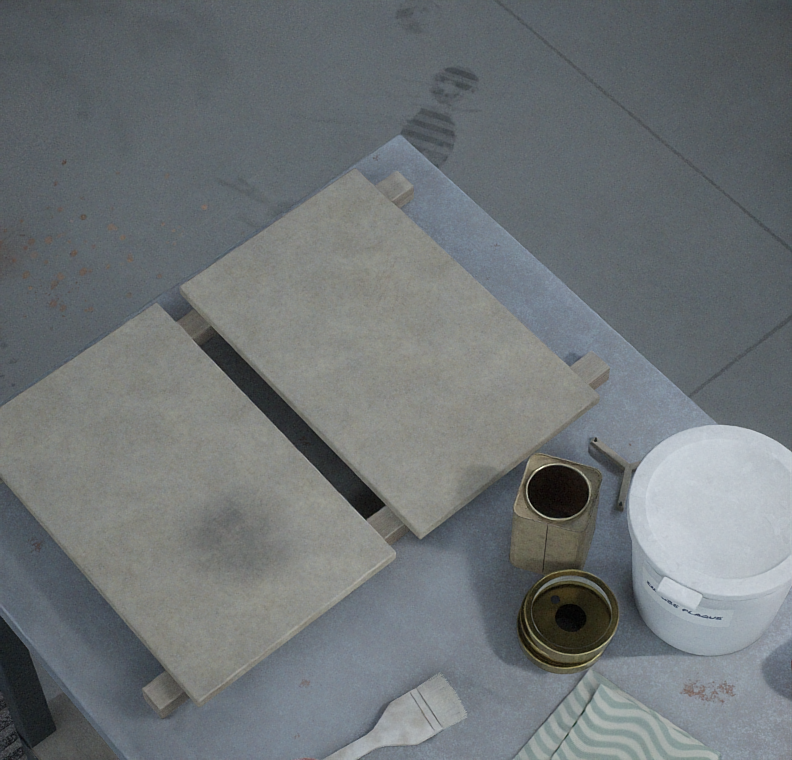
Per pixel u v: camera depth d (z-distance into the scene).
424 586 2.159
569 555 2.116
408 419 2.219
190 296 2.306
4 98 3.625
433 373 2.250
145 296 3.402
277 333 2.279
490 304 2.297
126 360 2.262
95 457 2.197
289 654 2.119
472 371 2.251
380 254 2.334
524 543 2.125
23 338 3.360
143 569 2.127
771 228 3.466
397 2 3.737
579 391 2.236
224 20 3.717
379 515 2.175
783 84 3.630
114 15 3.725
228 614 2.099
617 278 3.414
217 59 3.669
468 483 2.178
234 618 2.097
